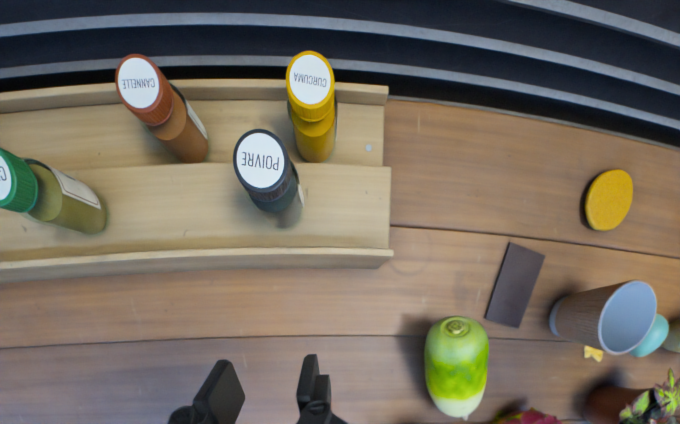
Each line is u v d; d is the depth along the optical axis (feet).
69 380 1.344
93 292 1.190
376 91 0.891
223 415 0.464
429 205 1.167
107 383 1.370
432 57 1.127
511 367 1.517
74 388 1.363
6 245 0.887
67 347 1.277
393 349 1.427
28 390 1.342
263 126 0.960
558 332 1.384
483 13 0.906
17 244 0.891
